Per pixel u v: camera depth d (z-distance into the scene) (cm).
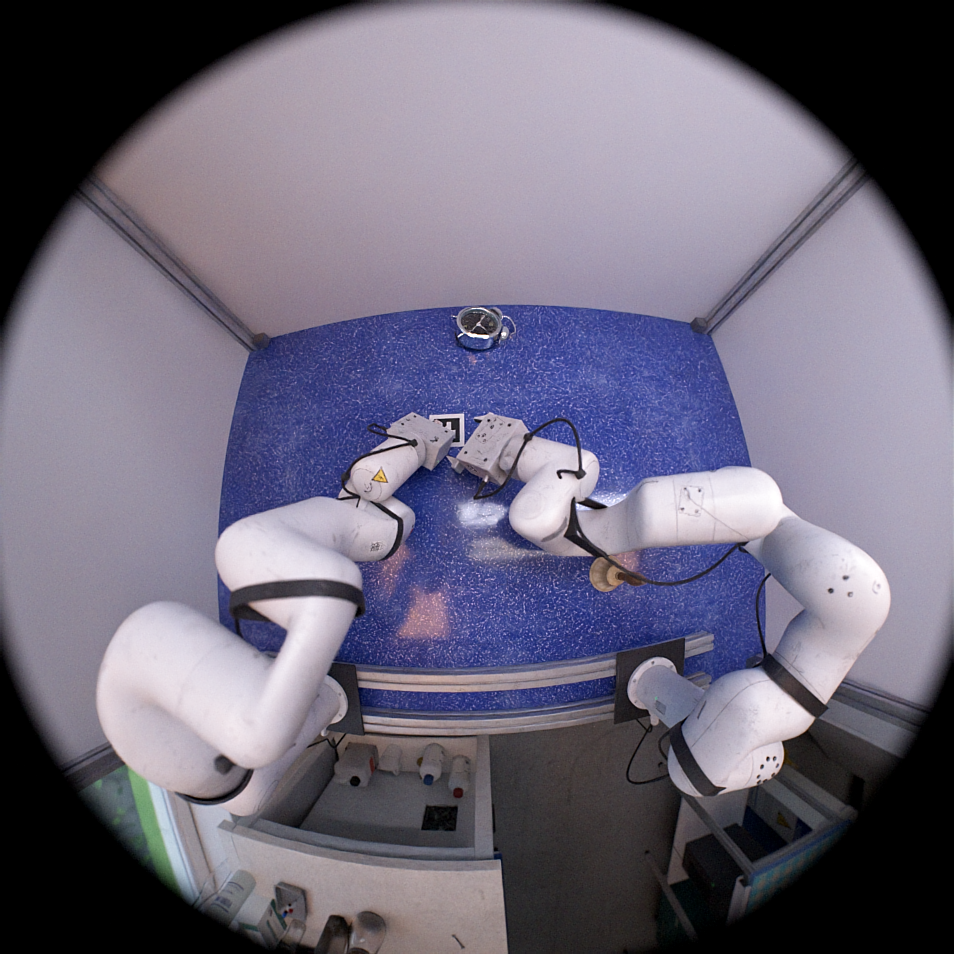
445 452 58.6
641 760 113.4
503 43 16.2
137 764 9.6
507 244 52.1
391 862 39.3
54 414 21.7
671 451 63.9
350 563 23.3
